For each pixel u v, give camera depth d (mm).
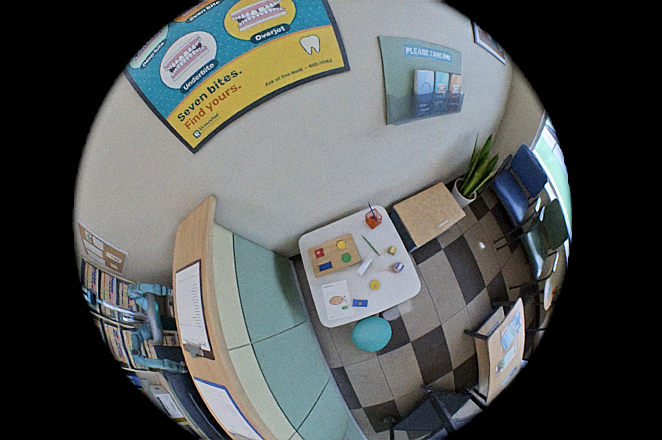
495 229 904
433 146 679
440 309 879
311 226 1003
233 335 418
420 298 986
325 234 951
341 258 853
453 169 996
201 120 268
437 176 1004
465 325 705
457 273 945
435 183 1101
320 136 482
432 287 987
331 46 213
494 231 904
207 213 454
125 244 382
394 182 881
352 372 852
